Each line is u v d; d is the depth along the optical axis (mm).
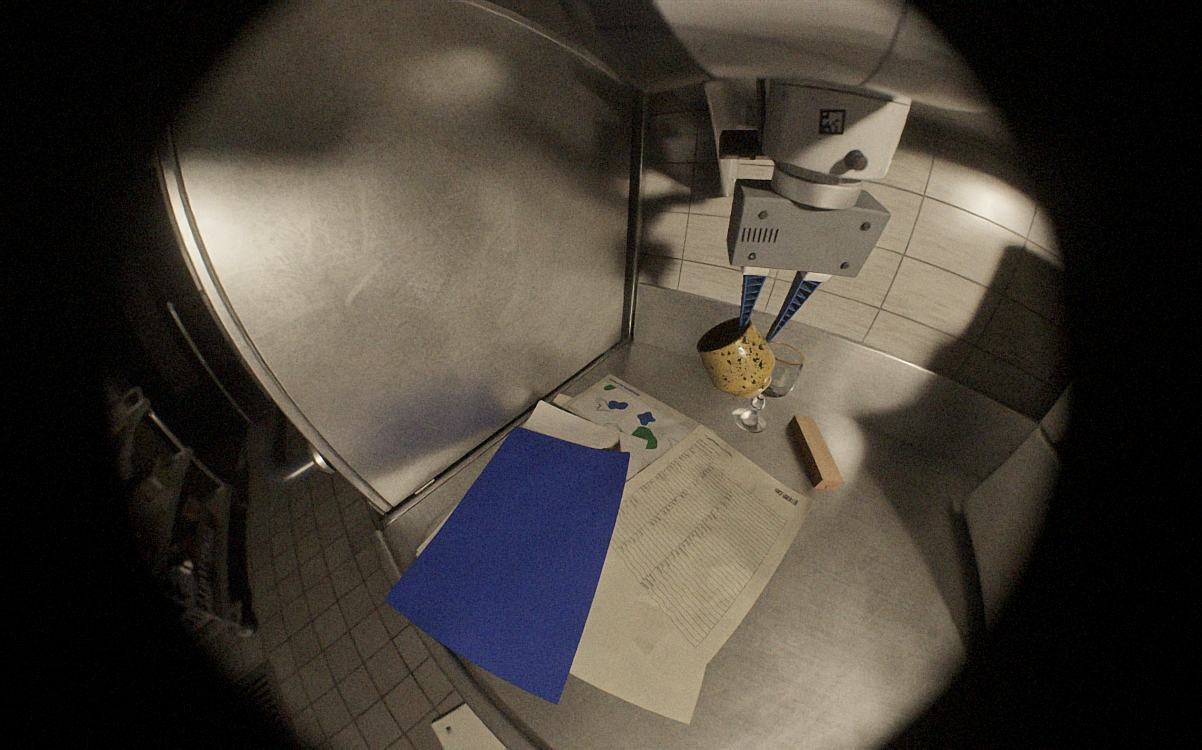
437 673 523
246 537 701
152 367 828
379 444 247
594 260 455
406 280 221
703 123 358
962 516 187
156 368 867
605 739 110
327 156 127
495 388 371
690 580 224
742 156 208
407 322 236
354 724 300
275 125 87
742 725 104
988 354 197
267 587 566
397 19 102
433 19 121
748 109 304
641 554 252
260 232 111
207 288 90
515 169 264
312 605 588
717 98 230
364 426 228
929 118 136
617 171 409
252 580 557
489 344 335
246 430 1296
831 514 260
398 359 240
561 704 135
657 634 184
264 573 607
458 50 153
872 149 79
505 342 357
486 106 203
